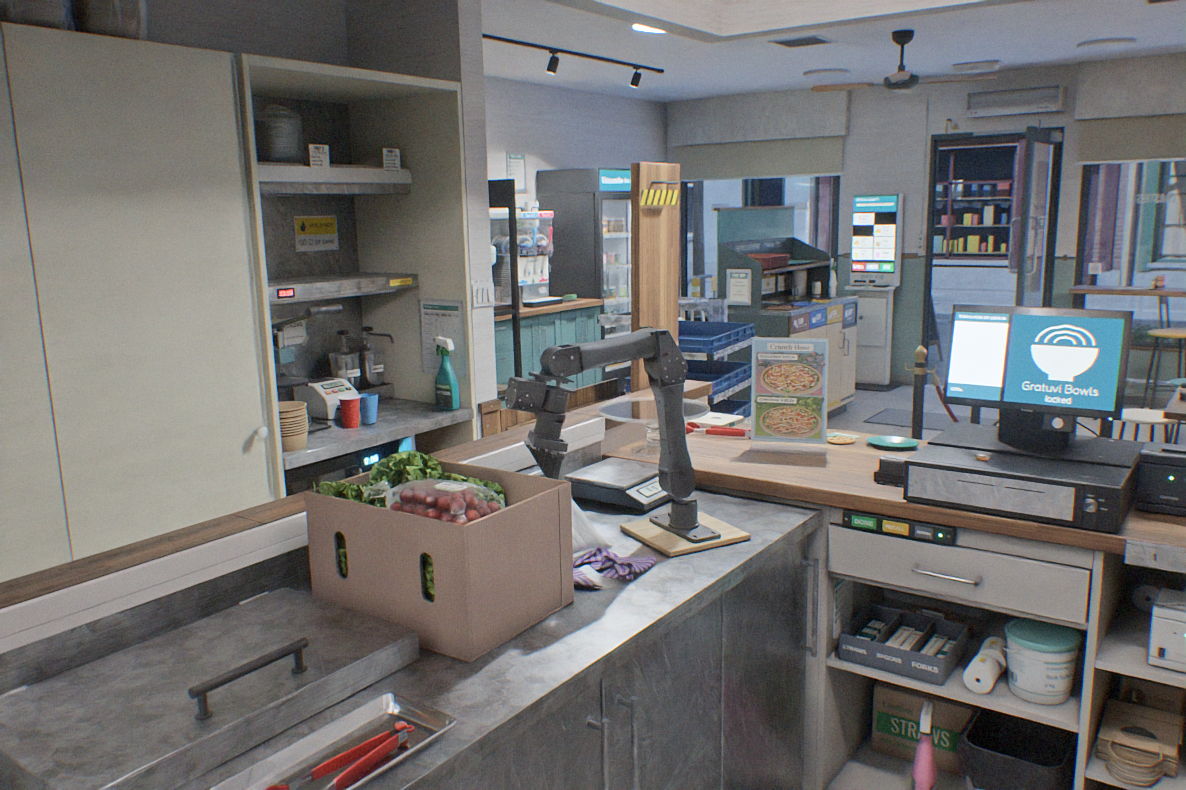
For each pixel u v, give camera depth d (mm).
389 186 3536
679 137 9550
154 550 1669
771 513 2308
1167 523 2028
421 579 1607
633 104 9199
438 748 1325
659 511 2341
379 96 3515
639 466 2511
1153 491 2084
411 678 1526
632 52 6518
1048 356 2159
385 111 3623
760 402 2703
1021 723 2480
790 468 2513
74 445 2426
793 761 2399
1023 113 7721
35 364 2330
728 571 1947
